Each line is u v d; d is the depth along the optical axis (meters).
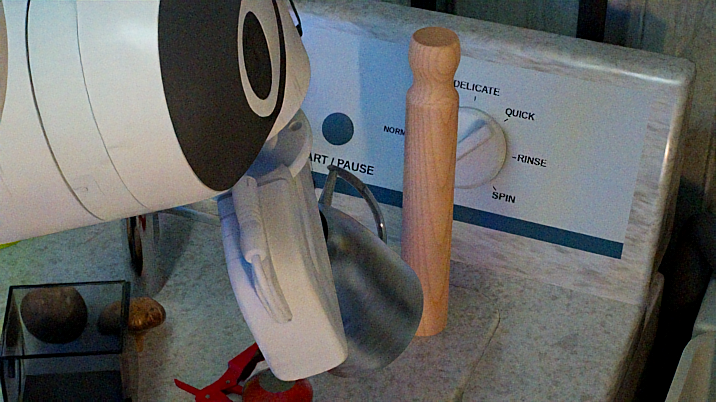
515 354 1.015
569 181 1.058
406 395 0.968
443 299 1.010
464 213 1.092
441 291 1.004
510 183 1.074
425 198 0.957
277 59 0.545
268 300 0.611
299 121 0.685
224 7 0.498
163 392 0.969
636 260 1.051
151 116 0.484
